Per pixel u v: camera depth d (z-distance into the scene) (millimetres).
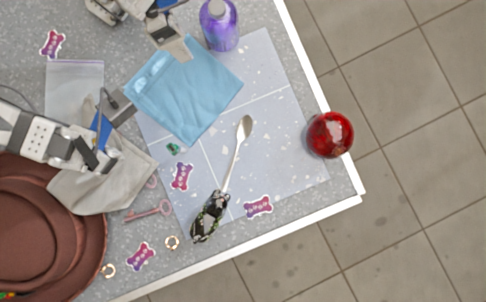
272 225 818
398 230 1545
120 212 818
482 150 1555
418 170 1552
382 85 1561
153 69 822
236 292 1536
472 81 1563
